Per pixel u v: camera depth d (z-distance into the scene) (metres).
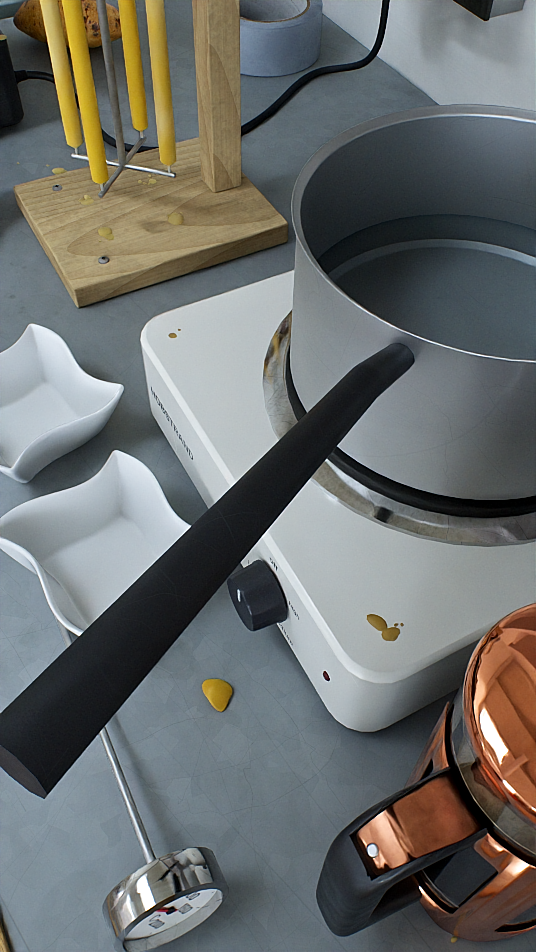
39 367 0.511
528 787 0.211
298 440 0.254
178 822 0.357
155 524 0.433
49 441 0.454
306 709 0.390
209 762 0.373
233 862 0.347
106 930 0.331
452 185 0.430
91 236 0.586
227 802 0.363
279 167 0.677
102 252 0.575
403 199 0.432
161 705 0.390
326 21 0.847
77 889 0.340
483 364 0.297
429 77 0.751
